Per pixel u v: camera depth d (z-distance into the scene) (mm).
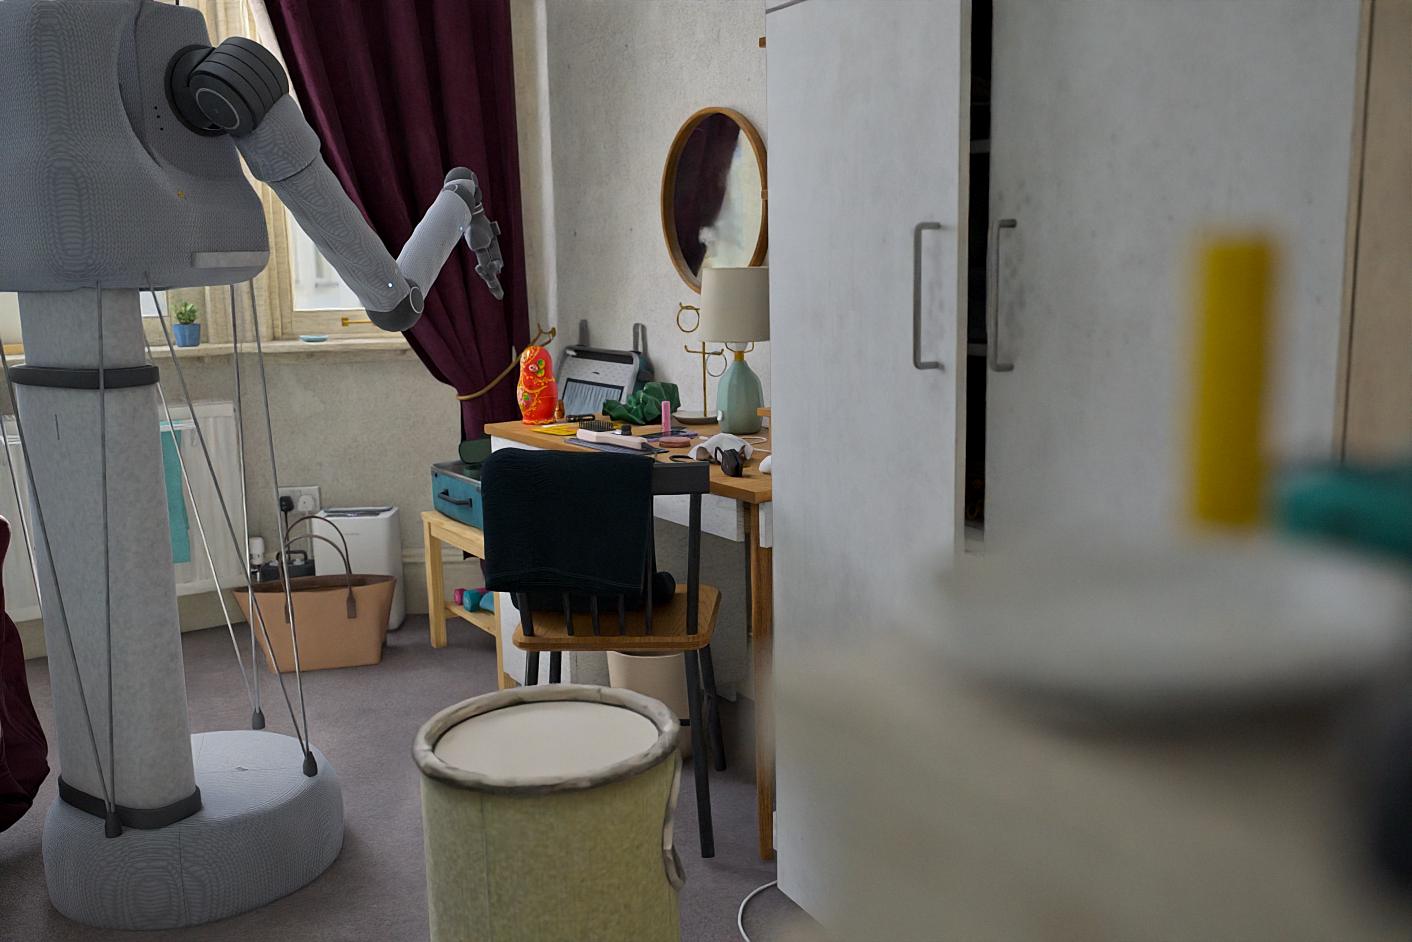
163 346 3971
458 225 2850
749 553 3317
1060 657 162
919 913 180
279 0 3466
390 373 4107
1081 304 1584
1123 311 1533
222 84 2121
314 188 2320
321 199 2337
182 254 2151
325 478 4165
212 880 2270
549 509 2258
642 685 2890
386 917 2289
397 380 4111
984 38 2299
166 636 2248
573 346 3885
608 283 3776
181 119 2221
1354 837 125
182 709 2289
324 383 4110
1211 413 229
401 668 3668
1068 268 1595
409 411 4129
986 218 2361
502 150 3923
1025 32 1609
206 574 3984
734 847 2524
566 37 3817
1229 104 1385
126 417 2153
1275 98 1340
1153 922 146
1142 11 1462
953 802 172
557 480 2259
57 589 2210
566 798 1671
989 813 166
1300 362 1350
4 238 2078
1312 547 263
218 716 3317
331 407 4124
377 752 3051
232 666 3722
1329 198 1303
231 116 2163
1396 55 1296
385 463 4158
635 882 1743
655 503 2605
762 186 3032
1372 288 1329
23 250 2053
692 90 3290
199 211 2189
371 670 3656
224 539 3999
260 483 4165
